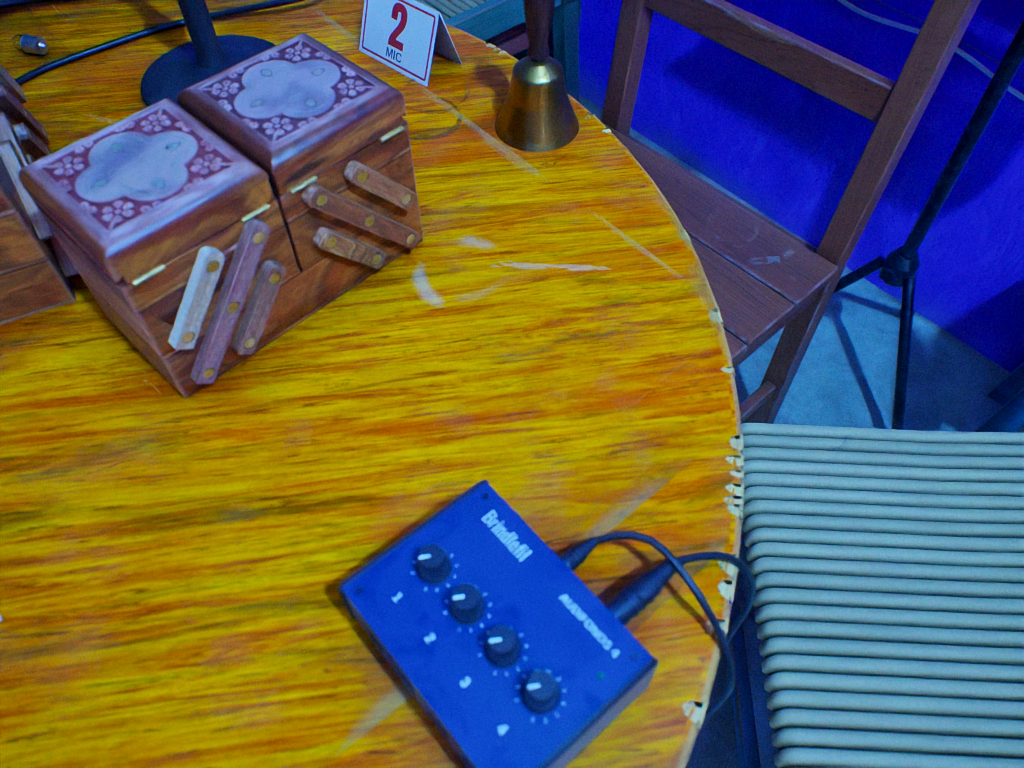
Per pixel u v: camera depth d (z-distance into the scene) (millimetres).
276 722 385
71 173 436
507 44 1369
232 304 470
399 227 541
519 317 539
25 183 440
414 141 655
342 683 395
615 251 576
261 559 435
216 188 430
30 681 397
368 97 476
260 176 442
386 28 706
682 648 405
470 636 364
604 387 503
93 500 458
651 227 591
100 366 516
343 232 516
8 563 435
